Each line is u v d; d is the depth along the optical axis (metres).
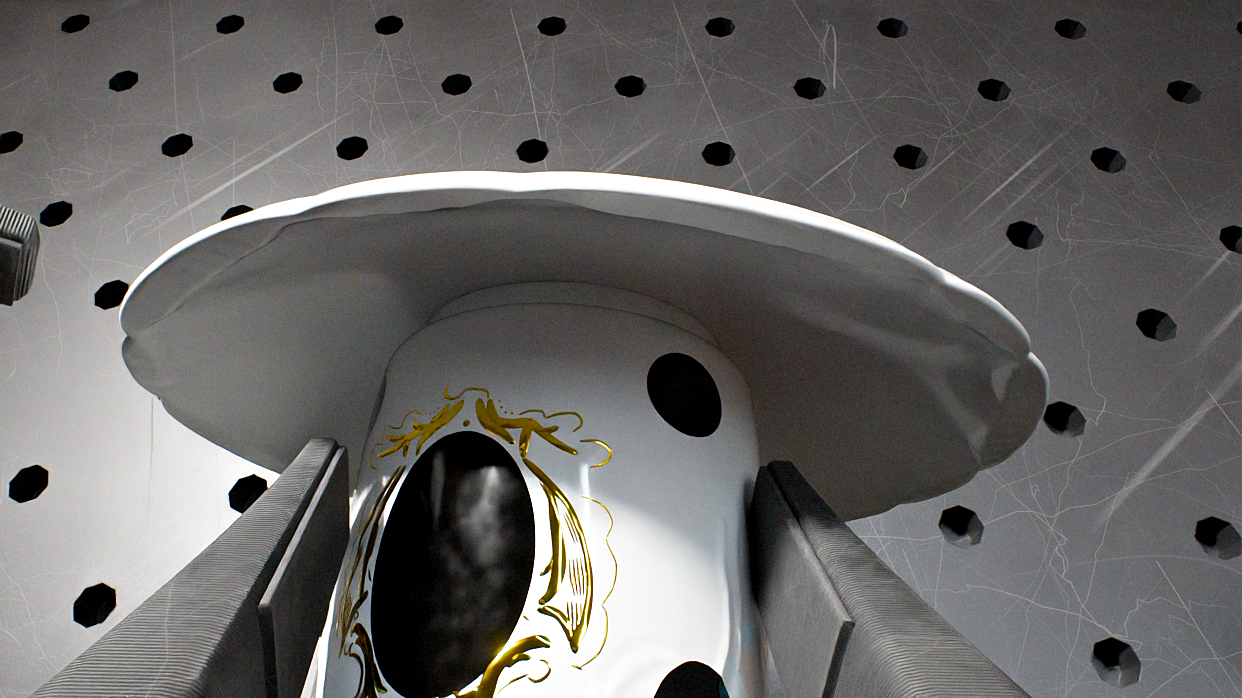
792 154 0.326
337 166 0.333
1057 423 0.278
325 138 0.341
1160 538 0.246
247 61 0.366
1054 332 0.282
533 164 0.329
